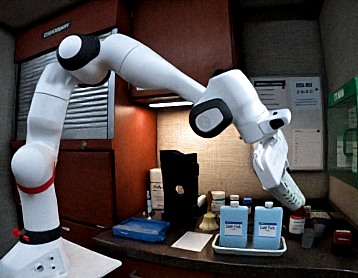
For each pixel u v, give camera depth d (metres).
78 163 0.999
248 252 0.639
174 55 0.966
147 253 0.699
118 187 0.970
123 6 0.983
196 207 0.926
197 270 0.659
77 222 1.028
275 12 1.106
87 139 0.979
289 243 0.697
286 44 1.093
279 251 0.601
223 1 0.888
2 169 1.173
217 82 0.503
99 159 0.955
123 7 0.984
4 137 1.193
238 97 0.491
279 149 0.548
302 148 1.061
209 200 0.904
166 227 0.874
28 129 0.585
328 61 0.952
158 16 0.995
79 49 0.512
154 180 1.190
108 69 0.615
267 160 0.465
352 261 0.529
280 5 1.085
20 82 1.238
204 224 0.898
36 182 0.498
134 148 1.105
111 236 0.807
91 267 0.612
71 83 0.606
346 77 0.749
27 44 1.179
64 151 1.035
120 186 0.985
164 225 0.907
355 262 0.523
